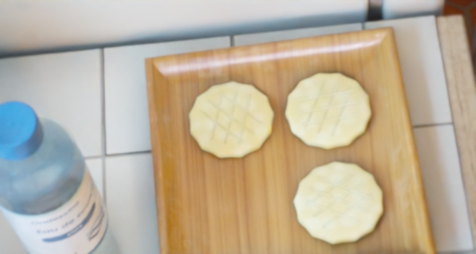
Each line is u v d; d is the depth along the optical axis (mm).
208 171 995
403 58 1038
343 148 995
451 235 962
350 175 974
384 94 1013
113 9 1032
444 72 1030
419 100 1019
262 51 1027
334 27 1057
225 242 966
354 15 1064
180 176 995
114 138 1025
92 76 1054
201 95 1019
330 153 994
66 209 842
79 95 1046
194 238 970
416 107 1016
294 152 997
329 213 961
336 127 994
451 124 1006
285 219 971
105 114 1036
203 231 972
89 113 1037
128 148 1019
